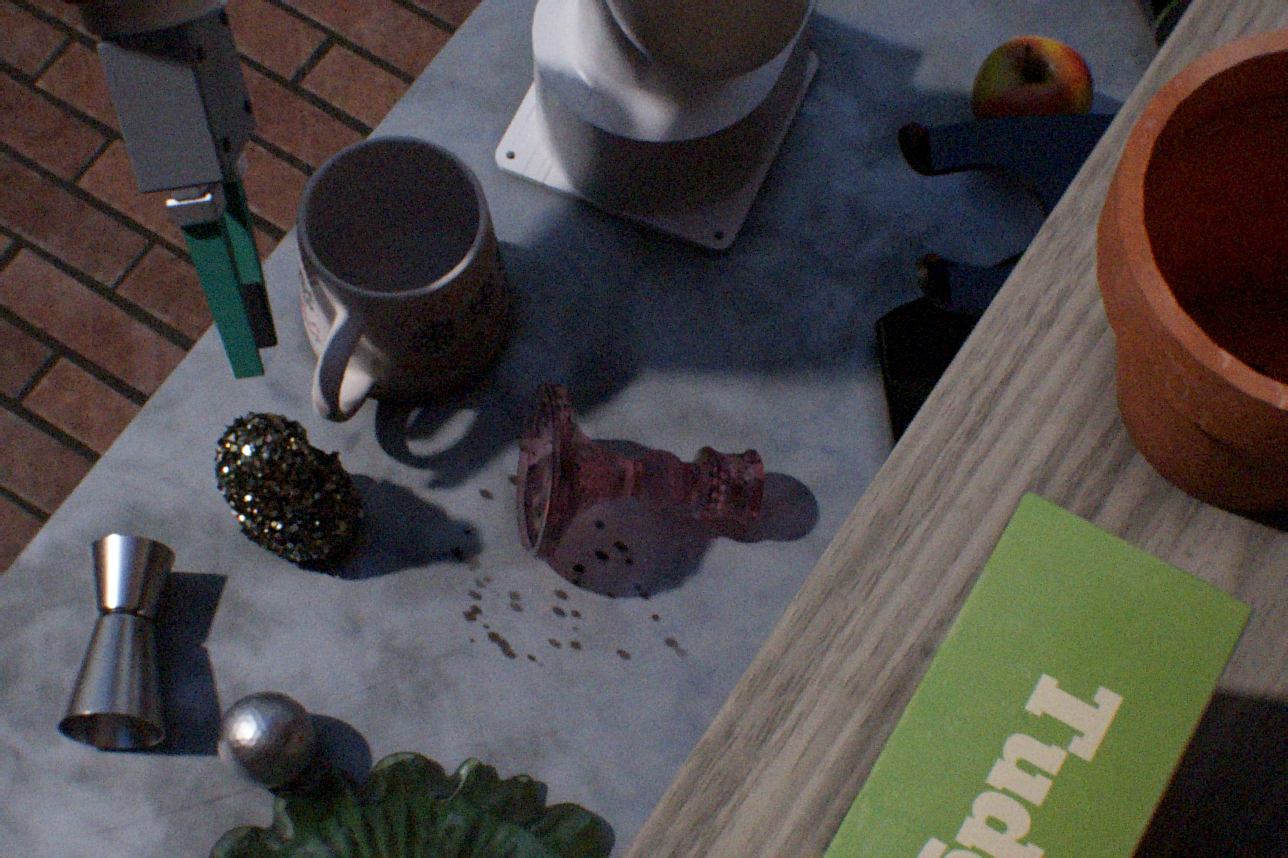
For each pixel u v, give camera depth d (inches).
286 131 85.50
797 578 41.99
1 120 85.39
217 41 37.39
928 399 29.16
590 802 40.12
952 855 21.61
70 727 39.86
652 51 35.12
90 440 80.00
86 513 42.20
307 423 43.08
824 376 43.76
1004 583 22.79
